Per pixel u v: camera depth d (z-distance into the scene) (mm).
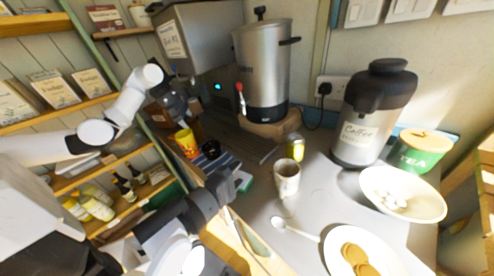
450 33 375
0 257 202
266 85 550
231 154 685
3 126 589
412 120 506
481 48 356
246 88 593
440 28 381
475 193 489
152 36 1029
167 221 279
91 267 360
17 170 290
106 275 412
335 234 361
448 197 544
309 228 394
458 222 482
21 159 365
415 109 488
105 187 1140
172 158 1268
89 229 943
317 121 736
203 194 345
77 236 327
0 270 213
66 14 583
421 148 413
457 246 458
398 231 357
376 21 430
